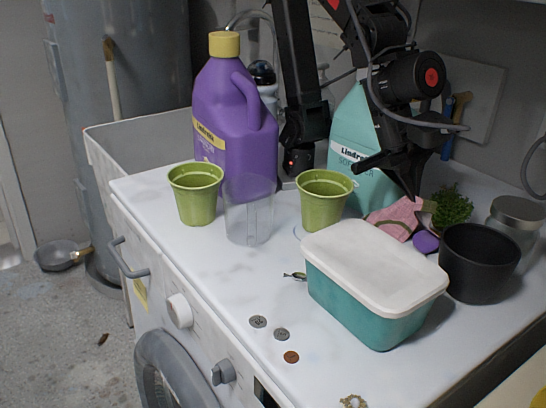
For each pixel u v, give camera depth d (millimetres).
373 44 630
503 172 982
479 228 648
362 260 577
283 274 673
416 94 597
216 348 662
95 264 2220
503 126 953
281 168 936
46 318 1920
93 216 1910
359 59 650
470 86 966
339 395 504
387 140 673
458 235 655
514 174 963
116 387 1643
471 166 1040
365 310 531
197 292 670
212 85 800
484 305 631
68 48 1535
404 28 645
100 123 1645
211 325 652
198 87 834
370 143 755
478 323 602
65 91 1640
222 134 779
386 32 630
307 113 835
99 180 1474
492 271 570
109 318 1928
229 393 690
